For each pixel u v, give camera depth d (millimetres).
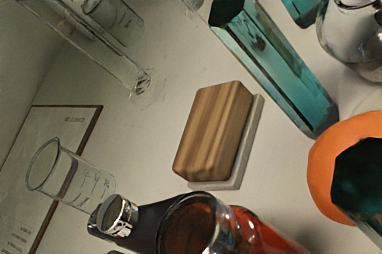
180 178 382
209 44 427
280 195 306
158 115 439
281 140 324
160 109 440
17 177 592
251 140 338
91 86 560
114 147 470
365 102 289
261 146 334
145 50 504
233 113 322
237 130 328
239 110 328
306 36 346
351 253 258
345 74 308
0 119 665
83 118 530
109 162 466
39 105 636
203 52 428
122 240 259
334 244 267
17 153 622
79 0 551
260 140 337
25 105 685
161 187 394
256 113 341
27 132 626
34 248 495
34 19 661
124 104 490
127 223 241
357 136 226
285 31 364
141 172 422
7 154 659
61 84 624
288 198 301
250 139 337
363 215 133
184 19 473
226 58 402
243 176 335
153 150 423
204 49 429
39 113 623
